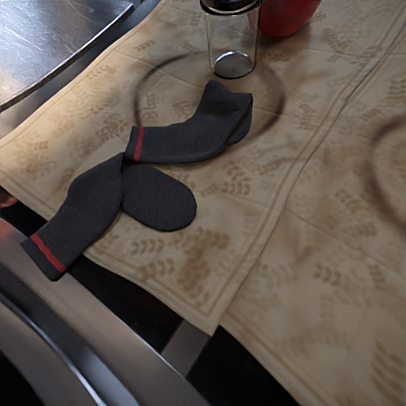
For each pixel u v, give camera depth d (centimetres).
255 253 28.1
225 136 34.3
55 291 28.8
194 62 43.6
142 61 45.1
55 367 23.4
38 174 36.2
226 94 34.3
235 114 34.8
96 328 26.7
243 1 30.8
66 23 51.3
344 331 24.4
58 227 31.4
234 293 26.5
